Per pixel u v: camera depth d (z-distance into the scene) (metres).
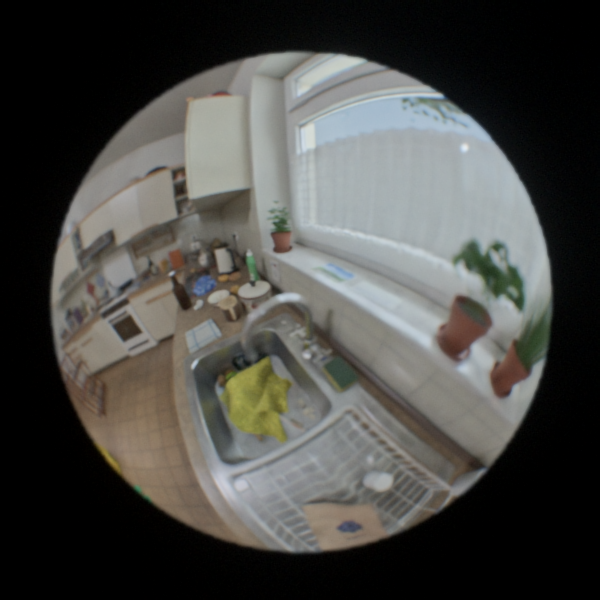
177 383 0.393
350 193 0.408
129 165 0.535
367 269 0.584
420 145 0.162
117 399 0.708
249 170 0.593
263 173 0.603
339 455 0.248
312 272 0.529
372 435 0.275
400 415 0.301
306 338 0.485
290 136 0.486
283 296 0.324
